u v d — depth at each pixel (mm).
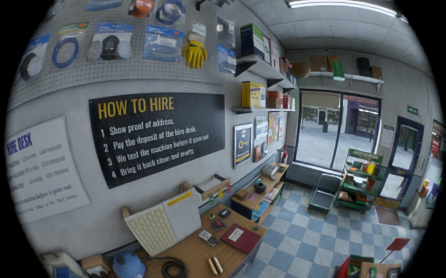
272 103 1578
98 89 405
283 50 2128
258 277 961
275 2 872
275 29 1531
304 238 1404
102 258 369
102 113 450
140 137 638
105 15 246
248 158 1570
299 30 1384
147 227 601
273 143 2242
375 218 1062
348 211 1596
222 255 715
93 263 280
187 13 605
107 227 483
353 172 1538
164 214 693
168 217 718
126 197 601
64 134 290
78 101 333
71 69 241
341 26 830
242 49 945
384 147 1228
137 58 502
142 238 571
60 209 235
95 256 342
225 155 1252
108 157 506
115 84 470
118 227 545
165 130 753
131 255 500
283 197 2473
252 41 862
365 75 1145
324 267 809
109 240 475
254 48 886
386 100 1034
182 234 827
